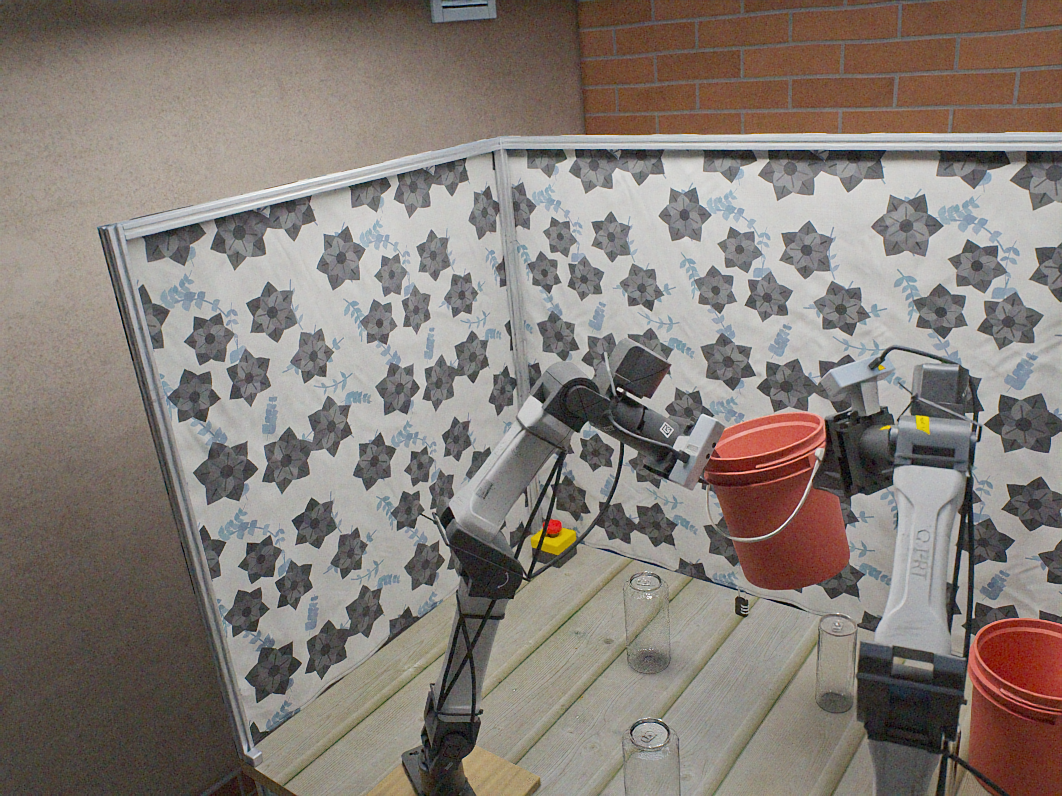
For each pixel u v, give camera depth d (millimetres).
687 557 1786
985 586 1444
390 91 2015
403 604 1708
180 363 1252
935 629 829
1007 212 1242
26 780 1612
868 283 1390
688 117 2400
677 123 2426
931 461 906
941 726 851
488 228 1731
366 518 1596
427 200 1589
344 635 1587
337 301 1463
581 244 1680
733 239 1496
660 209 1560
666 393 1685
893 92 2071
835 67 2130
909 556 866
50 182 1479
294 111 1826
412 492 1671
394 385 1589
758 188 1441
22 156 1438
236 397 1330
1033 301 1259
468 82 2204
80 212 1525
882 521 1511
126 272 1146
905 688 868
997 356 1314
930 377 969
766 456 1175
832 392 1046
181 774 1873
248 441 1359
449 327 1690
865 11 2048
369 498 1594
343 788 1359
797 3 2132
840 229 1383
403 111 2055
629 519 1846
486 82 2254
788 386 1531
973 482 1399
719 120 2351
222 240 1274
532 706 1490
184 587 1806
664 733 1186
